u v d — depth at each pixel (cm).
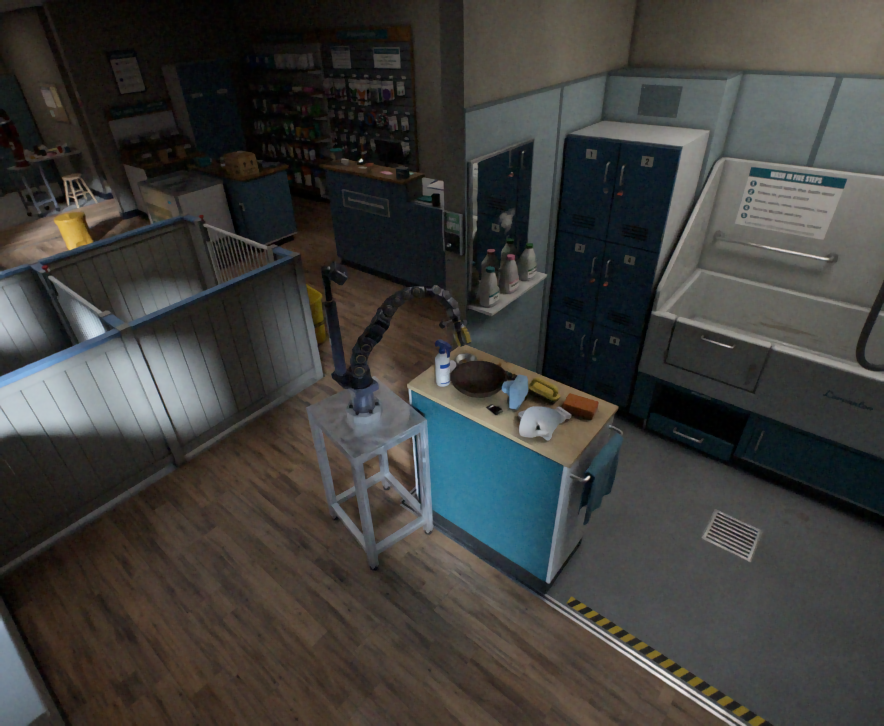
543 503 218.4
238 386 349.7
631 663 221.0
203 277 462.9
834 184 274.7
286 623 243.6
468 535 271.0
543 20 237.4
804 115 272.9
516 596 249.3
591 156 281.9
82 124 788.8
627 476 307.8
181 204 556.5
